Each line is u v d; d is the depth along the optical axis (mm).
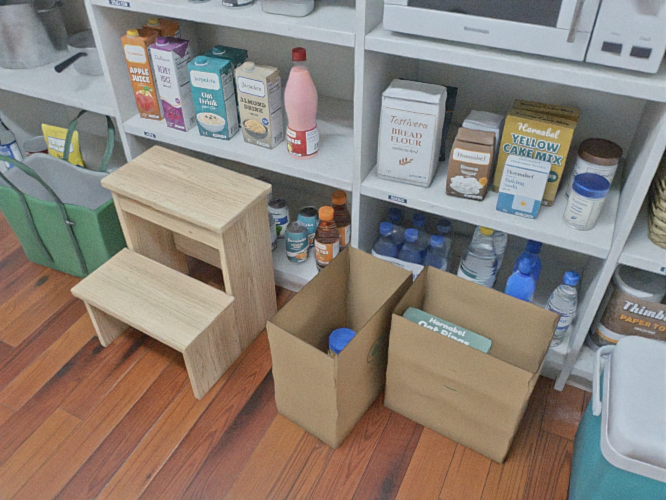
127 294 1387
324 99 1637
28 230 1678
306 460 1289
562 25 931
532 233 1185
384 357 1341
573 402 1396
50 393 1433
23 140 2085
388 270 1318
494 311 1260
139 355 1523
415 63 1443
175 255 1674
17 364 1503
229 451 1308
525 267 1305
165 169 1404
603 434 1028
